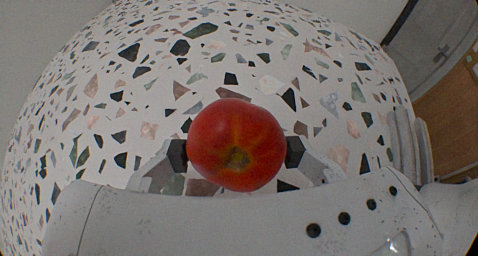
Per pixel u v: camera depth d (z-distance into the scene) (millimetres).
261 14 321
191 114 191
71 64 247
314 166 83
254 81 218
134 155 163
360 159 168
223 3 348
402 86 256
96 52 259
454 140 431
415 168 121
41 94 204
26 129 154
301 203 50
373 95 223
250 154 78
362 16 297
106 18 354
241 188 82
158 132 178
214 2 351
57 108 187
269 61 240
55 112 182
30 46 158
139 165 158
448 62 226
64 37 292
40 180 117
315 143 178
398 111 173
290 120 192
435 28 198
